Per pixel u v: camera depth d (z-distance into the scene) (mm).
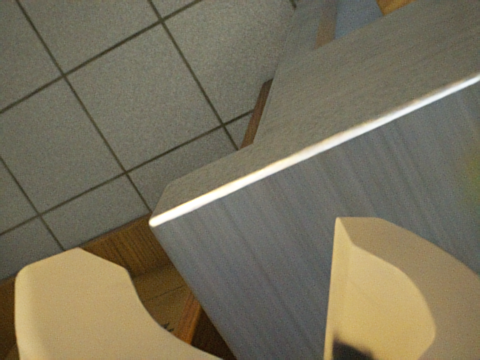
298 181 292
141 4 1195
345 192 291
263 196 297
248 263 310
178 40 1213
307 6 793
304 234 301
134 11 1202
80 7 1211
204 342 616
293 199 295
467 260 296
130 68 1244
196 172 333
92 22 1219
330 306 209
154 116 1274
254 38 1194
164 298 916
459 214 288
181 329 618
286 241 304
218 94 1242
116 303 146
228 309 322
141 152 1306
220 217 303
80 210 1373
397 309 160
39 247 1421
